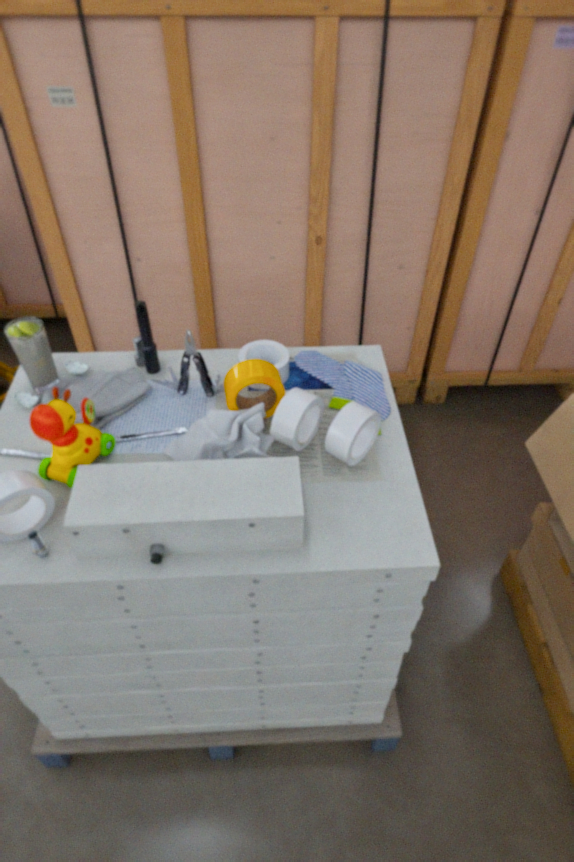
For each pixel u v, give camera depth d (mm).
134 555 919
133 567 905
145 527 867
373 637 1098
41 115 1617
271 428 1039
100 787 1441
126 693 1215
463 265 1990
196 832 1378
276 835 1375
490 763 1489
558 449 1412
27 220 2387
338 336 2206
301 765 1481
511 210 1879
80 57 1523
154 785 1446
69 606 954
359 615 1016
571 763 1455
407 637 1106
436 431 2338
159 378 1228
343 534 953
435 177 1791
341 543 941
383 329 2193
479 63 1557
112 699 1233
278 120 1654
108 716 1315
